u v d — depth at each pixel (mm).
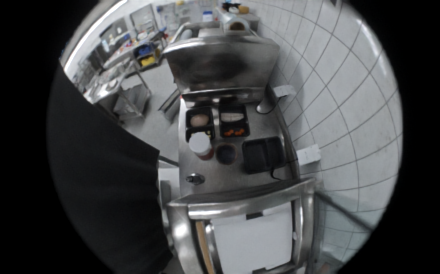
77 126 120
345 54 150
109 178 246
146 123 1742
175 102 1657
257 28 722
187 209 272
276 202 277
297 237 221
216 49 393
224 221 297
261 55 432
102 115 240
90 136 182
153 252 255
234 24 526
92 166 174
